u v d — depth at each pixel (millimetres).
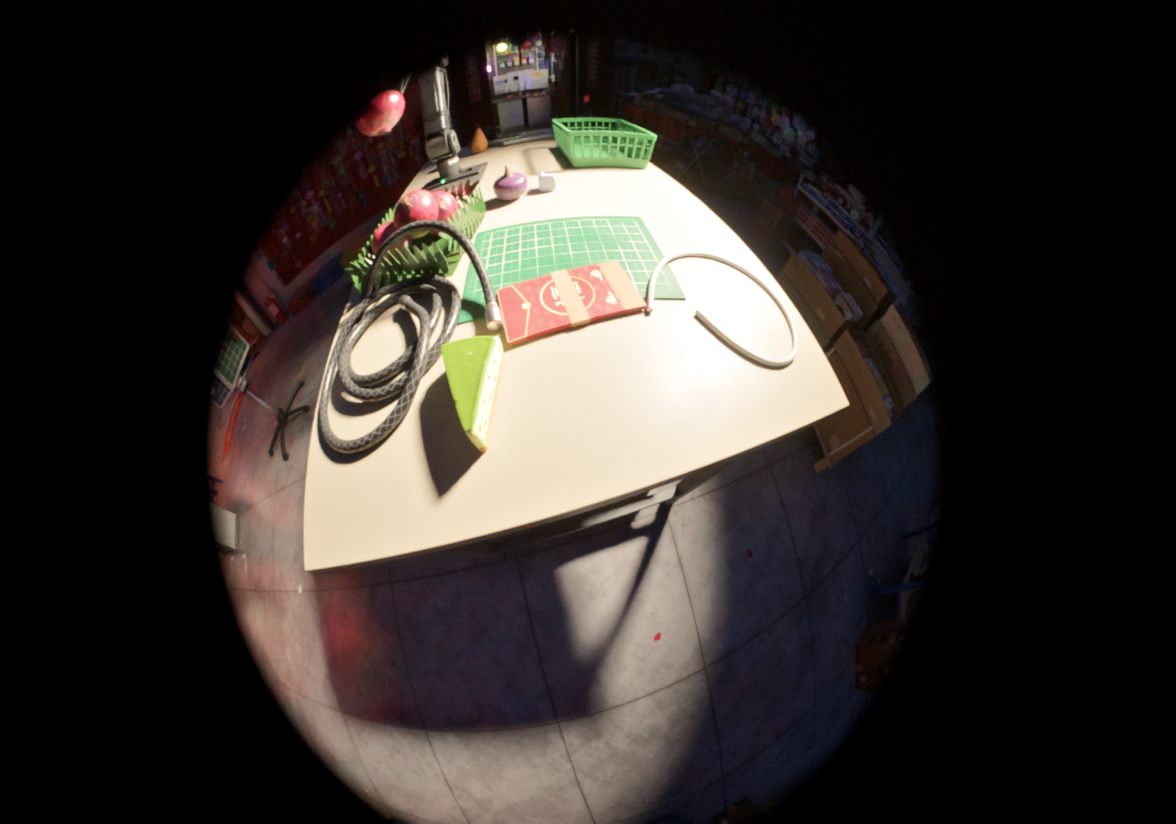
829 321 738
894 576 755
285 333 1499
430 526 209
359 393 236
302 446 1061
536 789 594
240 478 971
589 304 280
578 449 232
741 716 673
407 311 299
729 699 709
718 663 768
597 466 227
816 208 1284
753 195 2009
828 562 859
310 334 1409
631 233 348
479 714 710
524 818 523
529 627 834
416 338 263
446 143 361
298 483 985
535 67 2332
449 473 224
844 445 804
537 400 248
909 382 476
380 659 746
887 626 529
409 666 753
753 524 941
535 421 240
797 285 851
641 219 368
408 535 205
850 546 870
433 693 724
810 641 745
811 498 967
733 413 244
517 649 806
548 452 231
